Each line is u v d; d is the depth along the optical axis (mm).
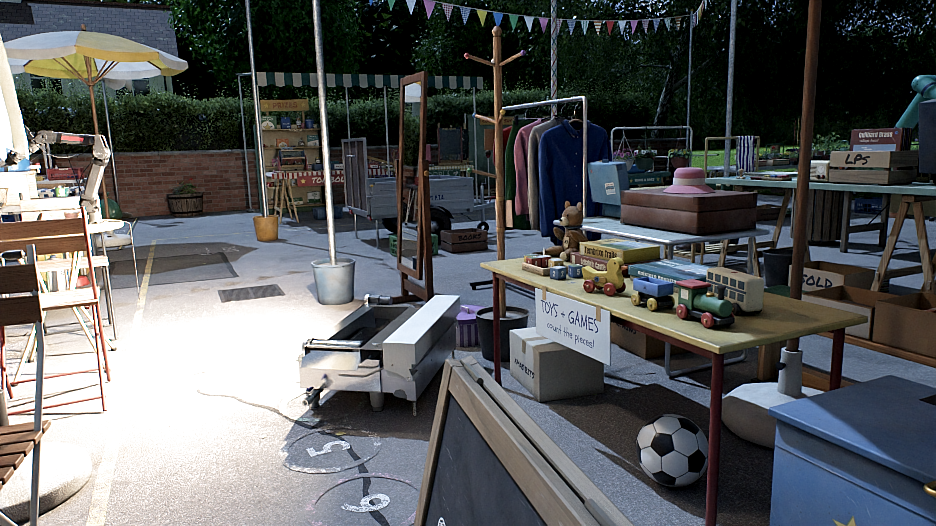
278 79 8868
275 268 5807
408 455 2212
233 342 3582
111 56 6576
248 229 8783
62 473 2018
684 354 3173
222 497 1975
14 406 2746
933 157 3551
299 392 2807
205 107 11699
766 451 2170
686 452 1866
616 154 7413
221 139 11999
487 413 725
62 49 6319
